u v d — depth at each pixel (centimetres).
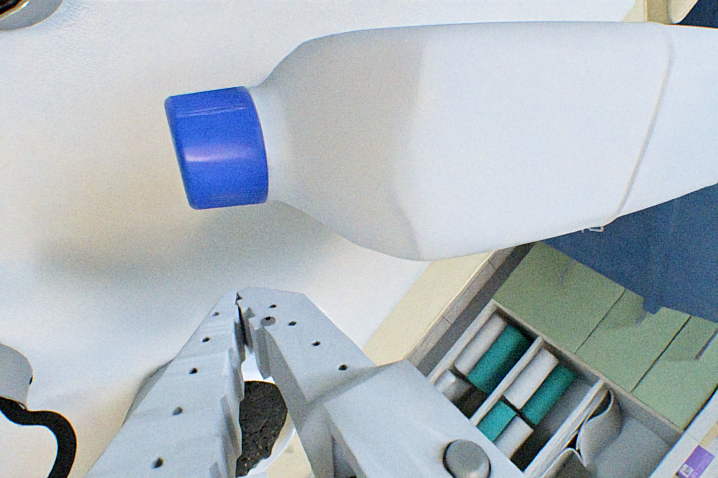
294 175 11.6
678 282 70.3
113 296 17.3
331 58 10.4
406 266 28.0
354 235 12.5
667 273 70.2
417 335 33.7
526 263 159.8
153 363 19.9
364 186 10.6
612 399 126.6
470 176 10.6
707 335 114.3
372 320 28.7
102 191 15.2
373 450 5.1
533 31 10.0
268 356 9.4
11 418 14.5
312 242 22.2
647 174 14.5
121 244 16.5
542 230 13.3
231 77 15.9
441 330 170.5
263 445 22.3
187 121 10.2
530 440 169.3
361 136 10.0
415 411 5.6
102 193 15.2
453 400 170.2
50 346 16.7
